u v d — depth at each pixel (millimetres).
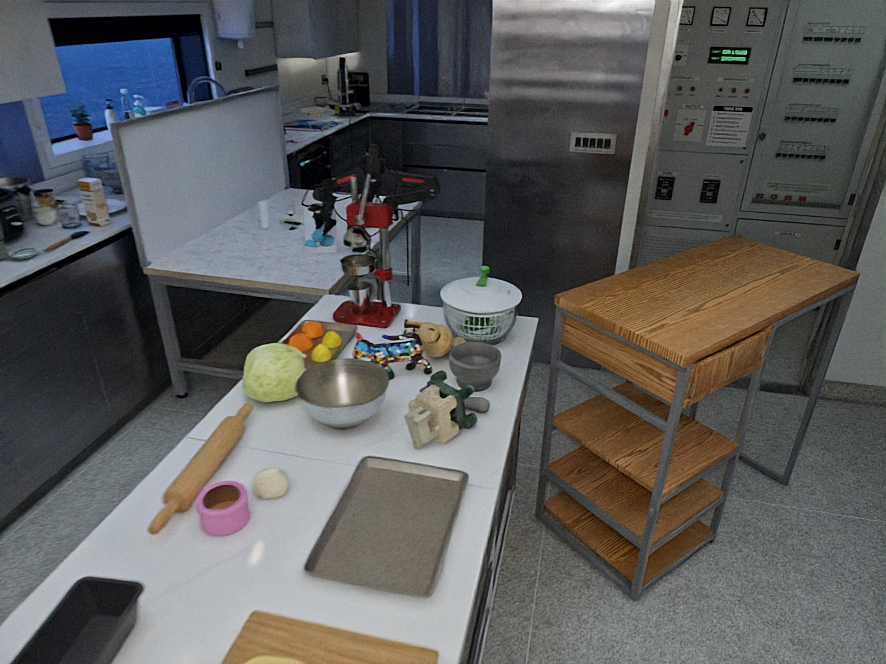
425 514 1355
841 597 2199
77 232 2699
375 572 1216
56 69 2770
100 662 1000
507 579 2250
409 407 1573
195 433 1598
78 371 2664
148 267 2895
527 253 3321
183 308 3326
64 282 2537
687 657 1990
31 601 1150
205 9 4276
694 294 2072
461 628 1111
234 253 3066
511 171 3145
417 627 1112
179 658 1054
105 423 2858
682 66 3777
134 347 2989
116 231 2777
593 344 2030
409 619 1126
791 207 3995
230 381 3384
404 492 1415
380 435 1600
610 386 3388
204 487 1422
